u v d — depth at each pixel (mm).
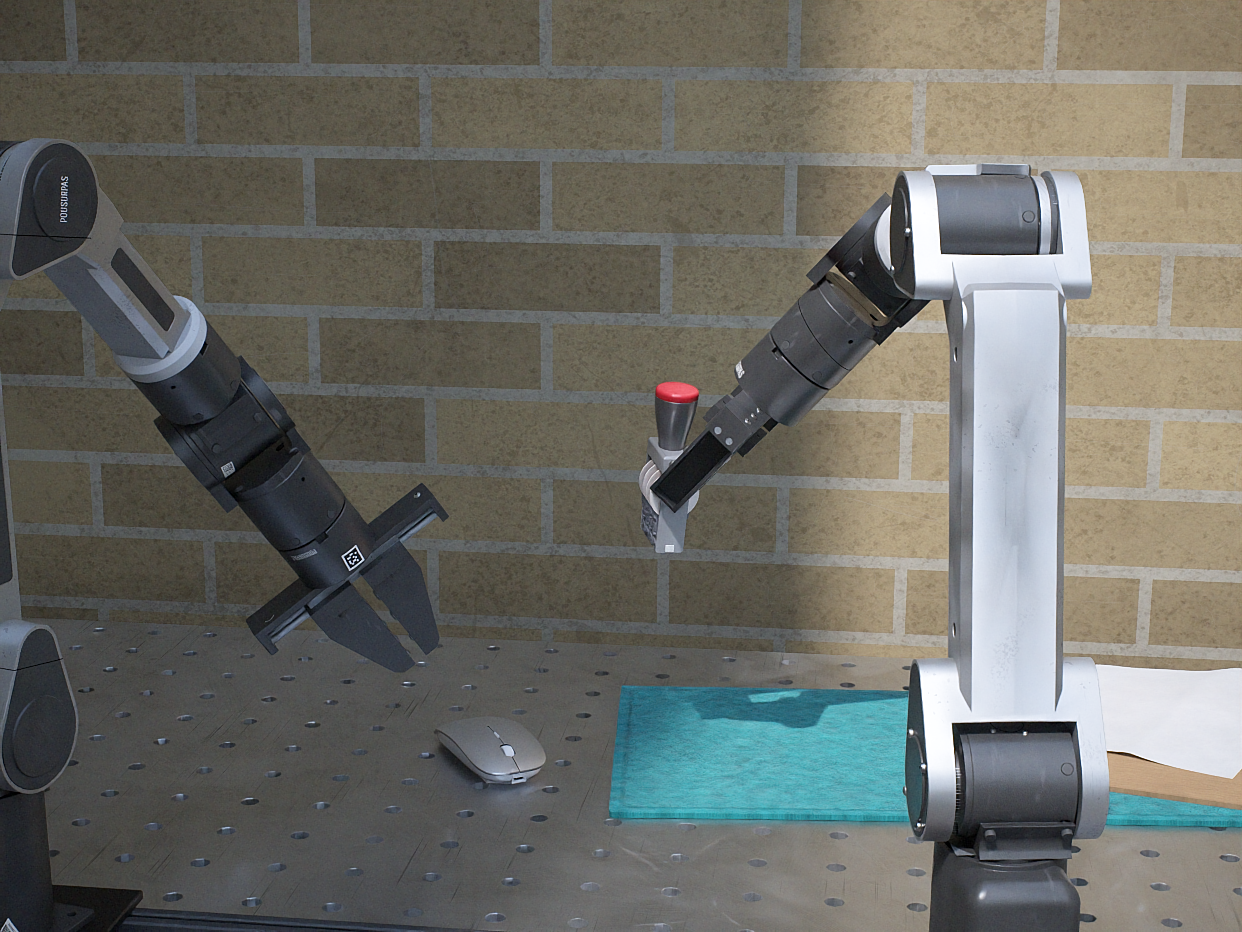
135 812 1334
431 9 1799
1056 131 1751
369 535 1308
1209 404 1787
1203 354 1778
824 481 1849
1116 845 1289
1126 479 1812
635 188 1811
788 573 1873
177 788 1376
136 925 1127
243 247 1872
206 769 1415
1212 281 1762
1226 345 1773
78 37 1847
